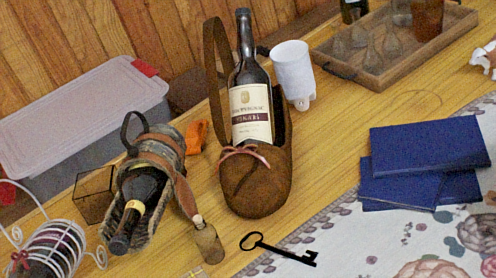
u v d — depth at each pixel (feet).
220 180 3.330
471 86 3.740
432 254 2.828
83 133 4.958
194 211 3.385
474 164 3.070
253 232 3.242
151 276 3.214
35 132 5.198
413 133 3.381
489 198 2.999
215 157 3.882
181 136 3.636
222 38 3.653
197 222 2.986
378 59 4.209
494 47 3.608
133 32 6.112
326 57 4.241
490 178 3.100
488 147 3.278
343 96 4.026
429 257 2.820
